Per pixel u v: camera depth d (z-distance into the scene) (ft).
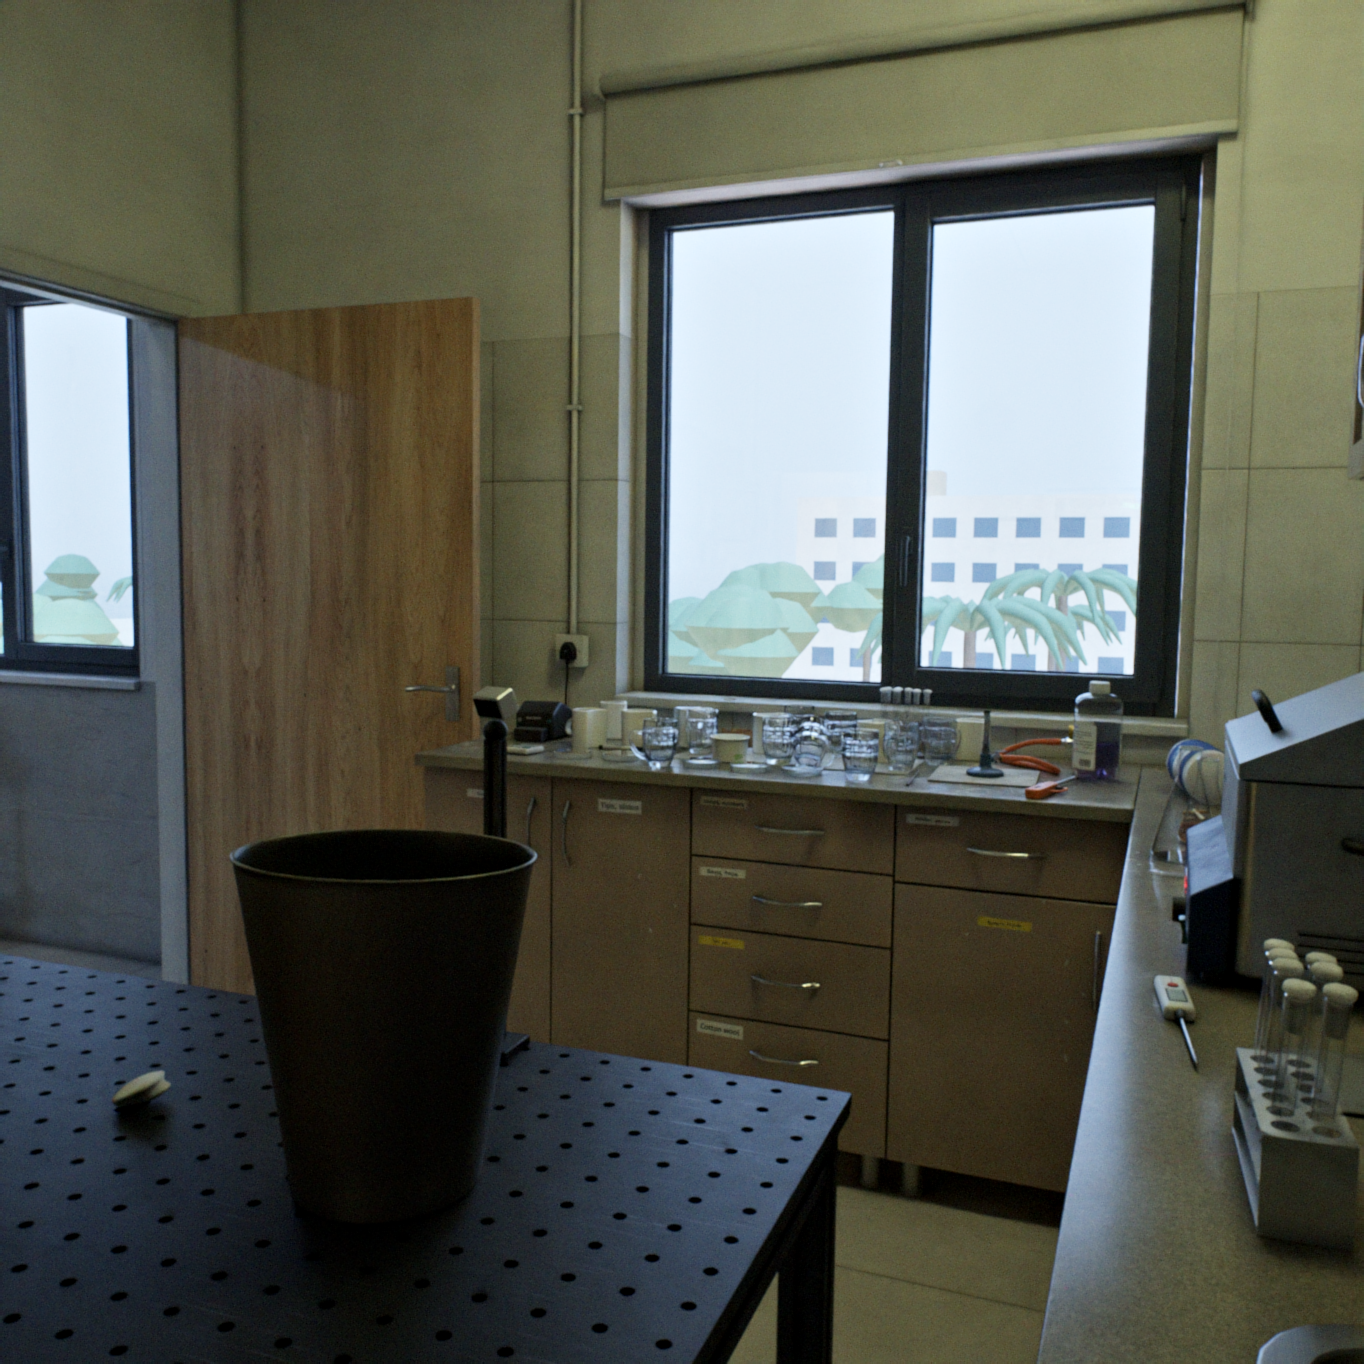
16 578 14.682
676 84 10.801
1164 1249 2.673
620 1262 3.238
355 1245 3.302
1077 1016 8.201
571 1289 3.113
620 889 9.380
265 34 12.409
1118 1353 2.310
